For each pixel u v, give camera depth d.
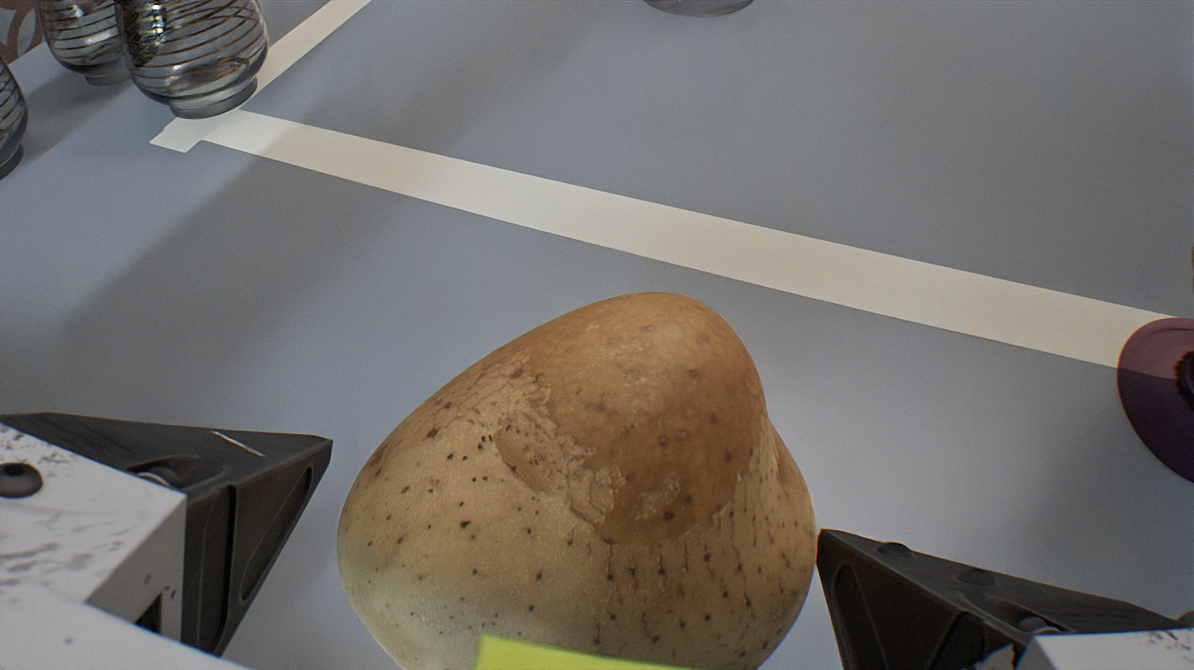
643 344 0.109
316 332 0.296
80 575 0.058
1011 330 0.207
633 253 0.292
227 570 0.090
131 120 0.479
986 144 0.285
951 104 0.314
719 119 0.351
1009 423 0.181
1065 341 0.195
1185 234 0.204
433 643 0.101
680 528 0.094
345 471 0.239
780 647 0.155
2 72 0.437
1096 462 0.157
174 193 0.399
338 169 0.386
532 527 0.100
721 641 0.090
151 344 0.307
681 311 0.115
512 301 0.287
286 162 0.401
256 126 0.439
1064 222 0.235
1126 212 0.226
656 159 0.337
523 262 0.303
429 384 0.262
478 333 0.277
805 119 0.334
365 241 0.336
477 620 0.097
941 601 0.067
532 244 0.311
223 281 0.332
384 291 0.307
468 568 0.100
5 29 0.609
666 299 0.119
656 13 0.452
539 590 0.095
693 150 0.336
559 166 0.350
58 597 0.054
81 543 0.063
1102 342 0.187
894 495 0.179
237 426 0.263
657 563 0.093
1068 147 0.266
